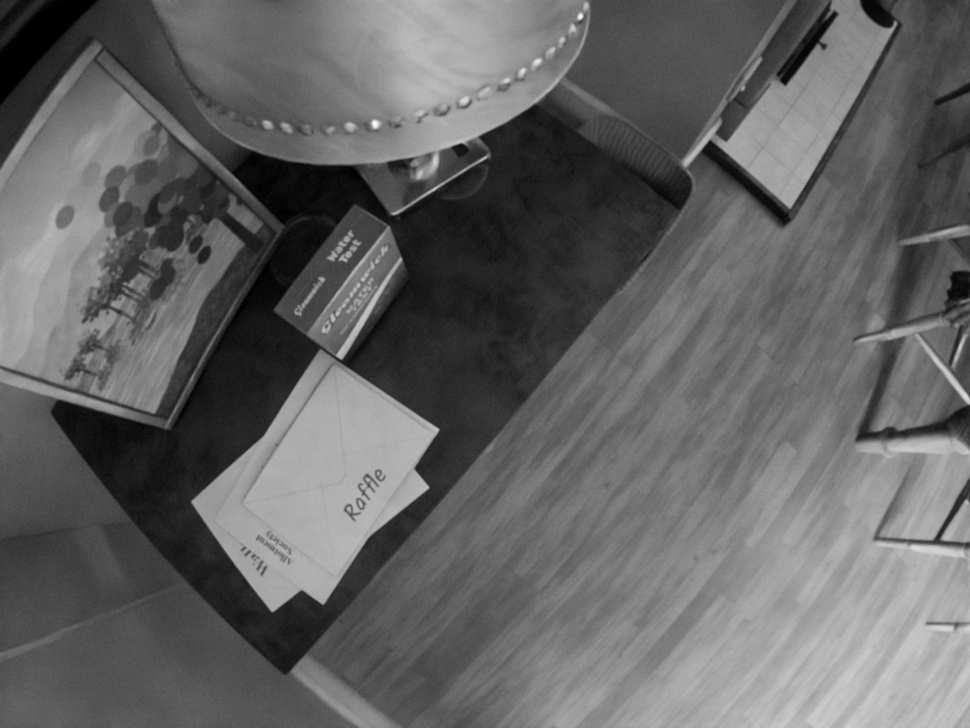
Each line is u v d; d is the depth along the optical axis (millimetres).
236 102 257
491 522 1145
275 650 489
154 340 446
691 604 1118
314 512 499
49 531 715
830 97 1234
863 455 1153
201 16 194
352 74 230
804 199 1190
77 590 670
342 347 480
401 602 1125
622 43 931
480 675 1103
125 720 555
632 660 1104
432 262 534
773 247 1216
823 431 1162
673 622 1114
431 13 205
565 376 1180
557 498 1150
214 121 297
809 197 1234
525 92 289
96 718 515
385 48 217
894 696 1068
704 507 1144
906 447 949
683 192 1133
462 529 1143
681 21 779
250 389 520
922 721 1052
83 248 334
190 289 460
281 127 265
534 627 1117
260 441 511
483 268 533
